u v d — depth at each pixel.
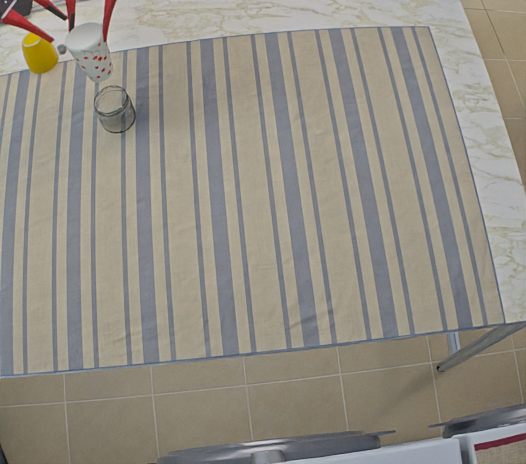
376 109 1.374
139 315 1.238
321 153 1.340
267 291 1.254
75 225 1.291
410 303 1.249
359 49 1.423
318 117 1.366
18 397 2.076
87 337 1.225
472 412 2.075
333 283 1.259
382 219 1.298
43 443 2.033
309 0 1.469
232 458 0.999
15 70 1.414
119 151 1.341
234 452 1.005
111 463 2.019
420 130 1.360
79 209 1.302
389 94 1.387
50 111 1.374
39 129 1.360
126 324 1.233
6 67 1.418
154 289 1.253
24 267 1.265
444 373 2.113
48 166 1.332
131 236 1.285
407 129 1.360
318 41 1.428
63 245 1.279
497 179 1.330
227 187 1.316
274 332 1.231
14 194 1.313
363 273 1.265
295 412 2.075
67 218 1.296
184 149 1.342
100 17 1.457
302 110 1.371
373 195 1.313
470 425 1.143
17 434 2.039
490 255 1.279
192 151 1.340
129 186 1.317
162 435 2.049
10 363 1.207
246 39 1.429
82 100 1.381
